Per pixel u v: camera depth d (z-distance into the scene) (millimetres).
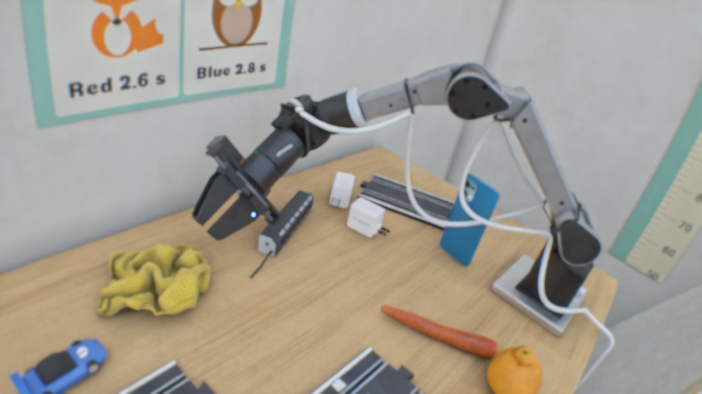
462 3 1082
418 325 549
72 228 567
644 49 1027
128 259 539
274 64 714
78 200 556
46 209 523
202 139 679
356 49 858
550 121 1279
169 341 470
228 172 544
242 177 566
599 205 1239
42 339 425
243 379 450
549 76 1240
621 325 1114
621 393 794
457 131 1476
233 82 668
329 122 591
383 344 533
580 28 1132
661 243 1125
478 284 672
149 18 511
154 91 570
